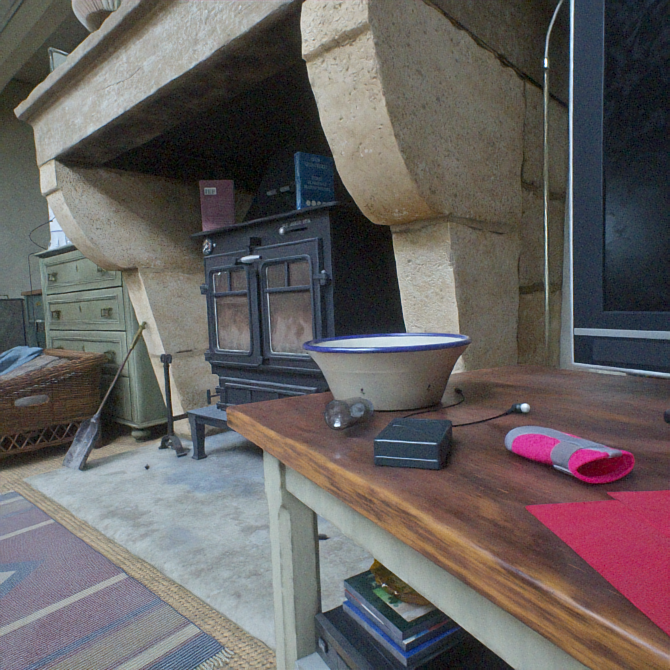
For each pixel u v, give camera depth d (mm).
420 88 950
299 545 681
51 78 1617
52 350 2657
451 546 324
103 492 1627
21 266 4501
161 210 2101
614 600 248
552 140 1464
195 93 1305
